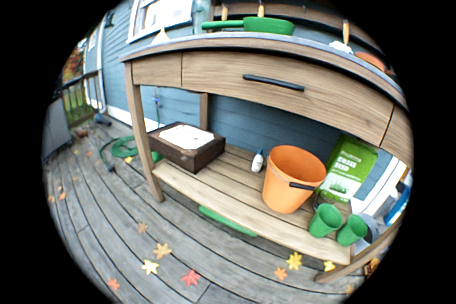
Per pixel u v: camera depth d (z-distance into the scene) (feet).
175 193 3.082
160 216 2.536
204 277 1.816
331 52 0.469
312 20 1.325
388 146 0.525
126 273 1.443
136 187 3.036
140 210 2.552
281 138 2.819
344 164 1.696
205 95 2.988
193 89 1.063
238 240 2.330
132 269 1.545
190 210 2.806
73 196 2.254
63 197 2.058
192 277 1.686
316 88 0.656
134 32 3.292
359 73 0.438
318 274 1.686
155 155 3.258
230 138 3.494
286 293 1.485
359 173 1.624
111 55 4.519
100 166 3.385
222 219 2.580
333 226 1.423
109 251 1.646
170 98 3.870
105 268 1.337
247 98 0.893
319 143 2.464
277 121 2.697
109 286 1.075
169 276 1.631
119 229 2.079
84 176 2.906
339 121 0.665
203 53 0.871
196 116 3.700
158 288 1.413
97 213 2.185
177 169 2.447
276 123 2.722
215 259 1.999
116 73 4.849
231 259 2.022
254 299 1.443
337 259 1.176
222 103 3.122
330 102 0.649
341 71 0.562
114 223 2.146
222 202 1.918
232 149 3.113
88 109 8.302
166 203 2.820
